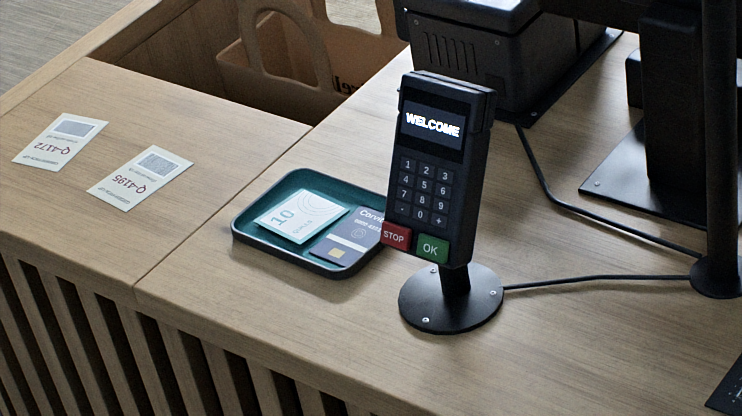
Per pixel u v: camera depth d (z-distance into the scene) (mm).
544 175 1526
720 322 1319
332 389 1367
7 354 1859
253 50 1921
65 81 1821
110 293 1526
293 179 1577
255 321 1418
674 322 1329
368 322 1392
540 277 1404
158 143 1681
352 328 1389
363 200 1533
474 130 1267
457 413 1283
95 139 1708
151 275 1497
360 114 1664
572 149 1553
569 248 1430
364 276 1445
